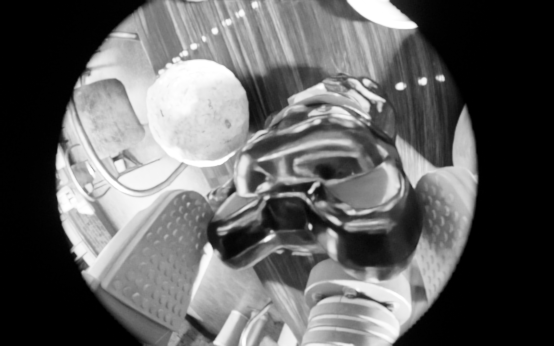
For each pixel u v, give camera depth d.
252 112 0.234
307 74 0.188
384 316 0.210
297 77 0.193
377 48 0.151
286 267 0.365
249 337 2.472
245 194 0.091
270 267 0.388
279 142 0.076
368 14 0.125
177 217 0.069
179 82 0.151
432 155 0.172
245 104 0.191
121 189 0.438
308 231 0.070
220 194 0.119
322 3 0.150
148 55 0.256
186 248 0.071
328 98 0.112
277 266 0.376
